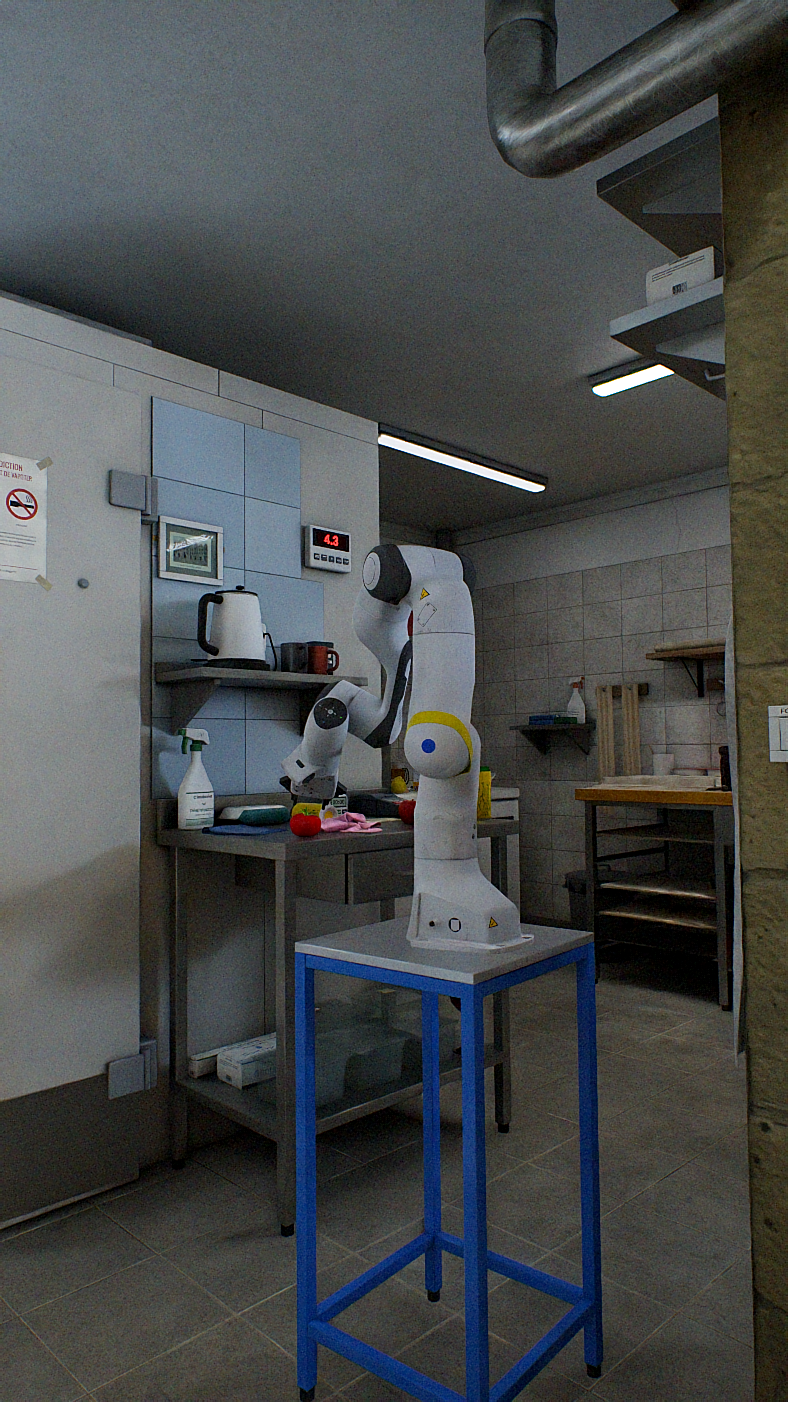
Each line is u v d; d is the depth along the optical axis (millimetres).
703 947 3990
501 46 1507
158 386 2500
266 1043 2453
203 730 2439
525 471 4607
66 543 2216
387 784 4187
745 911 1341
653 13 1751
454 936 1499
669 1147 2457
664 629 4789
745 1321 1709
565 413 3832
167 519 2477
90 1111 2197
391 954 1452
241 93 1951
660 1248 1961
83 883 2210
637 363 3299
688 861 4660
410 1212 2127
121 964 2270
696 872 4625
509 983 1393
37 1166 2103
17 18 1748
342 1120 2144
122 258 2596
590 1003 1587
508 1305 1766
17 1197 2068
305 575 2835
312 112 2012
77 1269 1907
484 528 5706
